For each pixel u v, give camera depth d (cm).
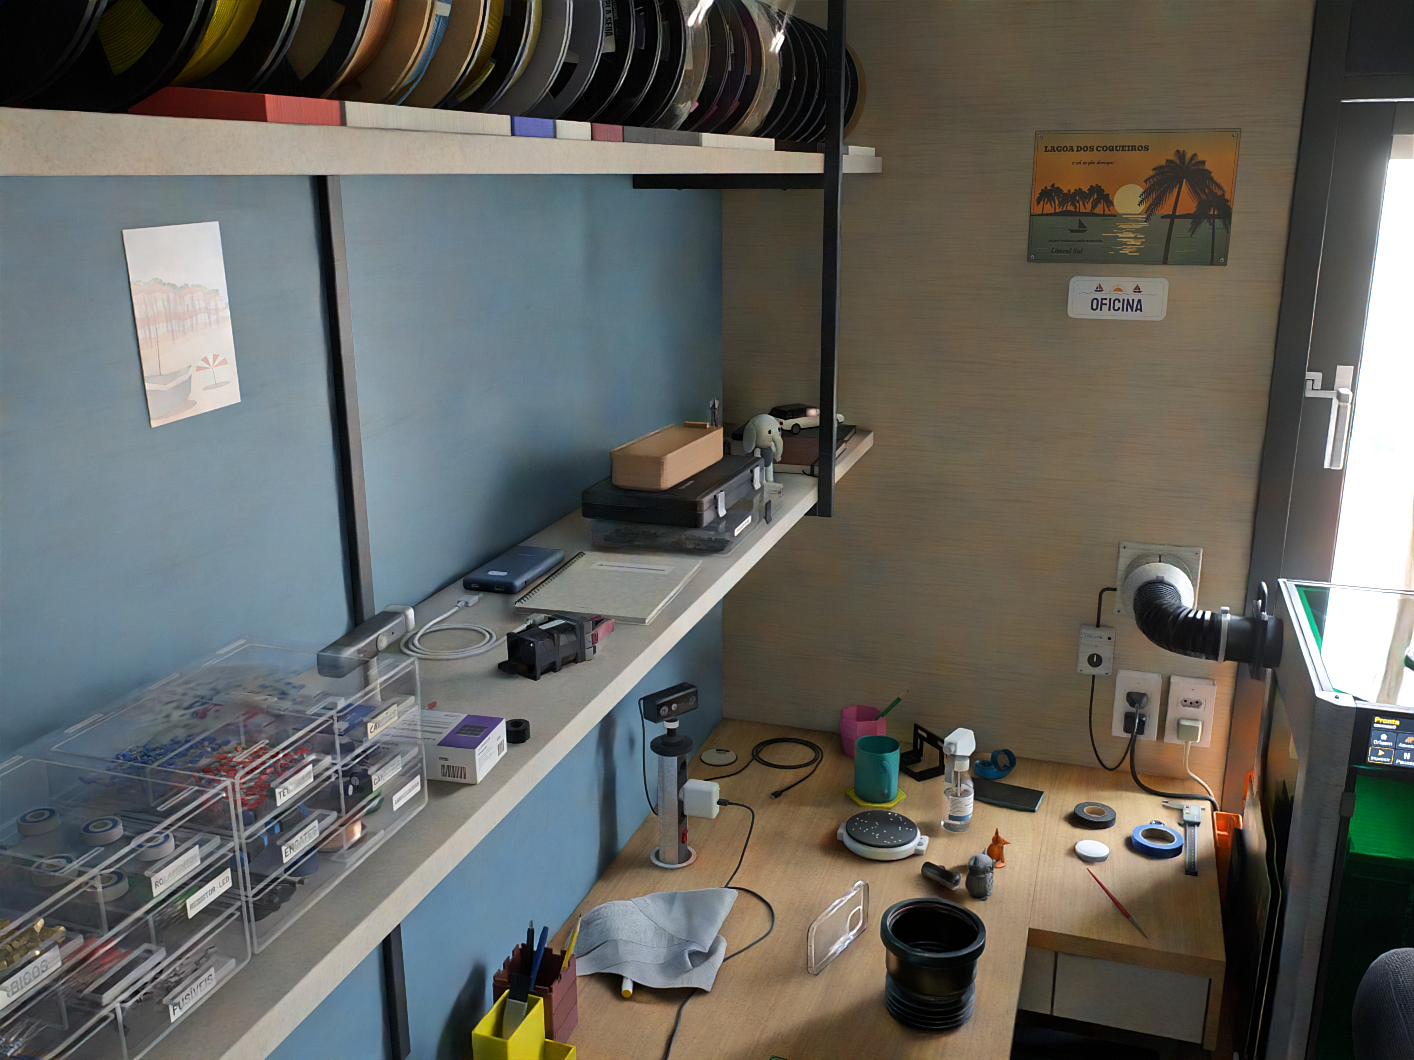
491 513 152.6
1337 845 157.0
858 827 205.3
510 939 167.8
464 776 96.8
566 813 182.3
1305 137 194.2
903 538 232.6
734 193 225.7
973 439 223.7
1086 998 183.9
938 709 239.3
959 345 220.2
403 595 135.1
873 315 223.6
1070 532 222.6
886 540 233.7
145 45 66.6
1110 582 222.7
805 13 213.8
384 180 125.2
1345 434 202.4
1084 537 222.1
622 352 188.0
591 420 179.1
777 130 174.4
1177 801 219.5
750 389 234.4
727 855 202.6
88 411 91.8
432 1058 149.9
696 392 222.0
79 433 91.2
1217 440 210.9
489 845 159.5
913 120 212.8
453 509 143.8
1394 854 163.1
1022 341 216.6
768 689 249.5
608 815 198.3
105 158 54.5
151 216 96.1
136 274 94.9
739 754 237.8
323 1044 127.7
